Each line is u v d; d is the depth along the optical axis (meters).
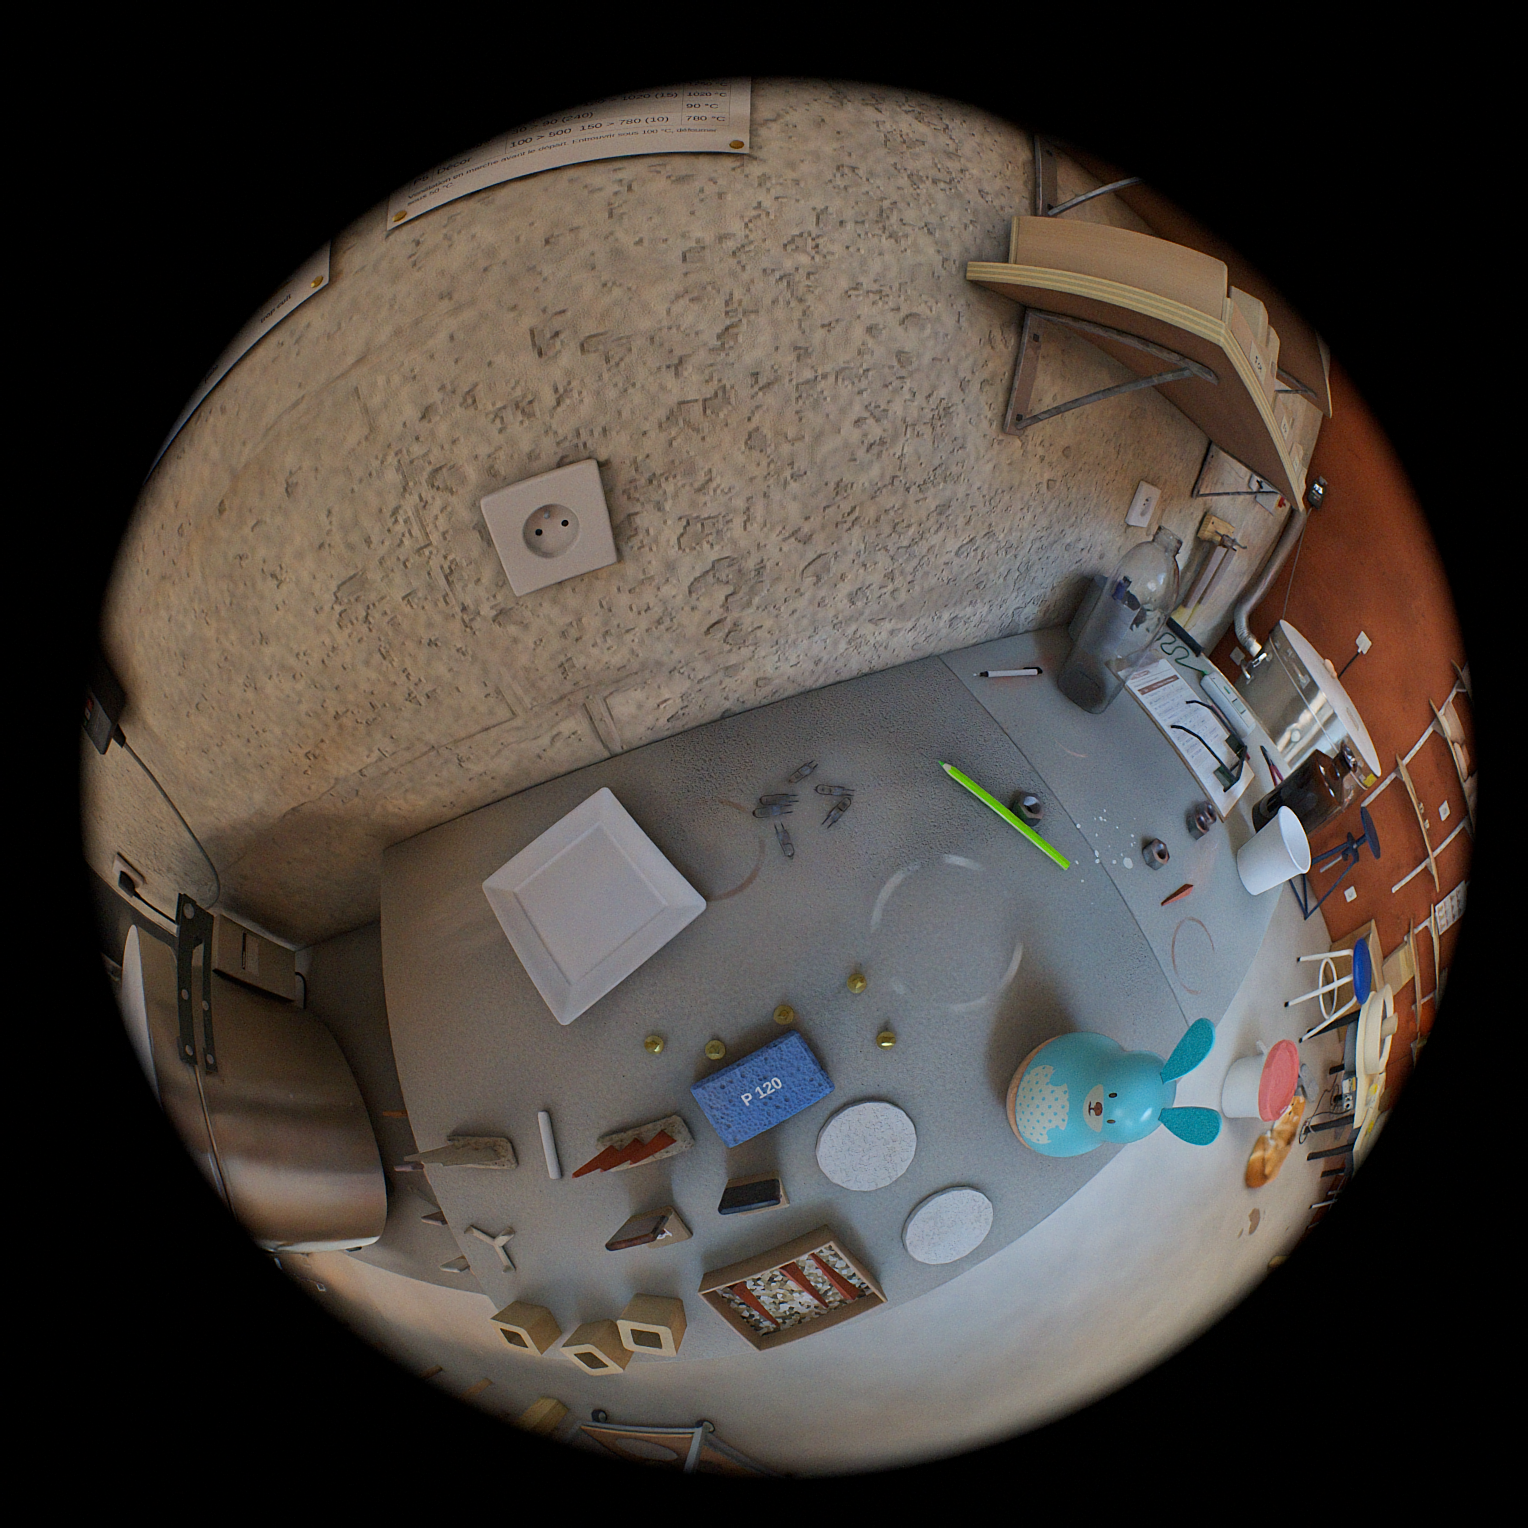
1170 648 0.602
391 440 0.124
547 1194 0.195
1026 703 0.485
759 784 0.415
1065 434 0.293
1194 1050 0.117
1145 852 0.361
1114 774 0.426
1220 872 0.343
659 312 0.141
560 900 0.336
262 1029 0.166
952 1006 0.298
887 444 0.273
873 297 0.159
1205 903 0.324
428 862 0.355
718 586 0.335
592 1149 0.227
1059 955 0.314
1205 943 0.297
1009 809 0.400
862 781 0.417
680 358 0.173
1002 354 0.209
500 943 0.317
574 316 0.123
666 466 0.235
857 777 0.420
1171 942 0.306
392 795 0.320
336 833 0.304
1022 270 0.102
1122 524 0.441
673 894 0.340
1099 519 0.420
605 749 0.426
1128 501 0.404
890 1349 0.364
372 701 0.245
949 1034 0.285
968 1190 0.202
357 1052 0.323
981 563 0.424
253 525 0.083
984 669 0.517
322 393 0.063
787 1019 0.293
